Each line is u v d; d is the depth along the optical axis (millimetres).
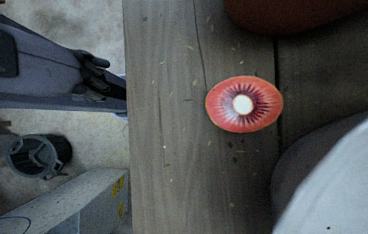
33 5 1078
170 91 112
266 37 103
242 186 106
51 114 1062
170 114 112
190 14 110
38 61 69
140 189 116
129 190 983
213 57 108
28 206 577
